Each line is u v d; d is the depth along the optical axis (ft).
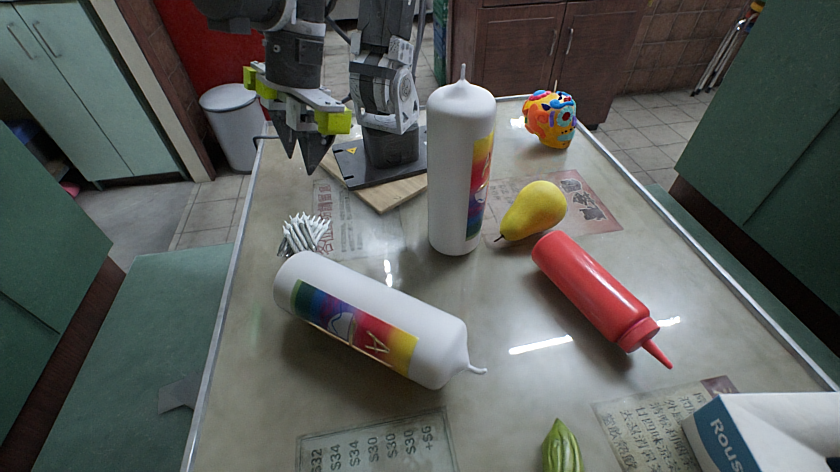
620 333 1.181
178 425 2.037
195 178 5.968
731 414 0.908
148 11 4.893
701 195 3.265
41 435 2.169
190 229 5.272
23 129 5.122
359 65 1.583
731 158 2.801
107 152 5.444
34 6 4.149
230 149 5.832
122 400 2.136
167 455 1.934
